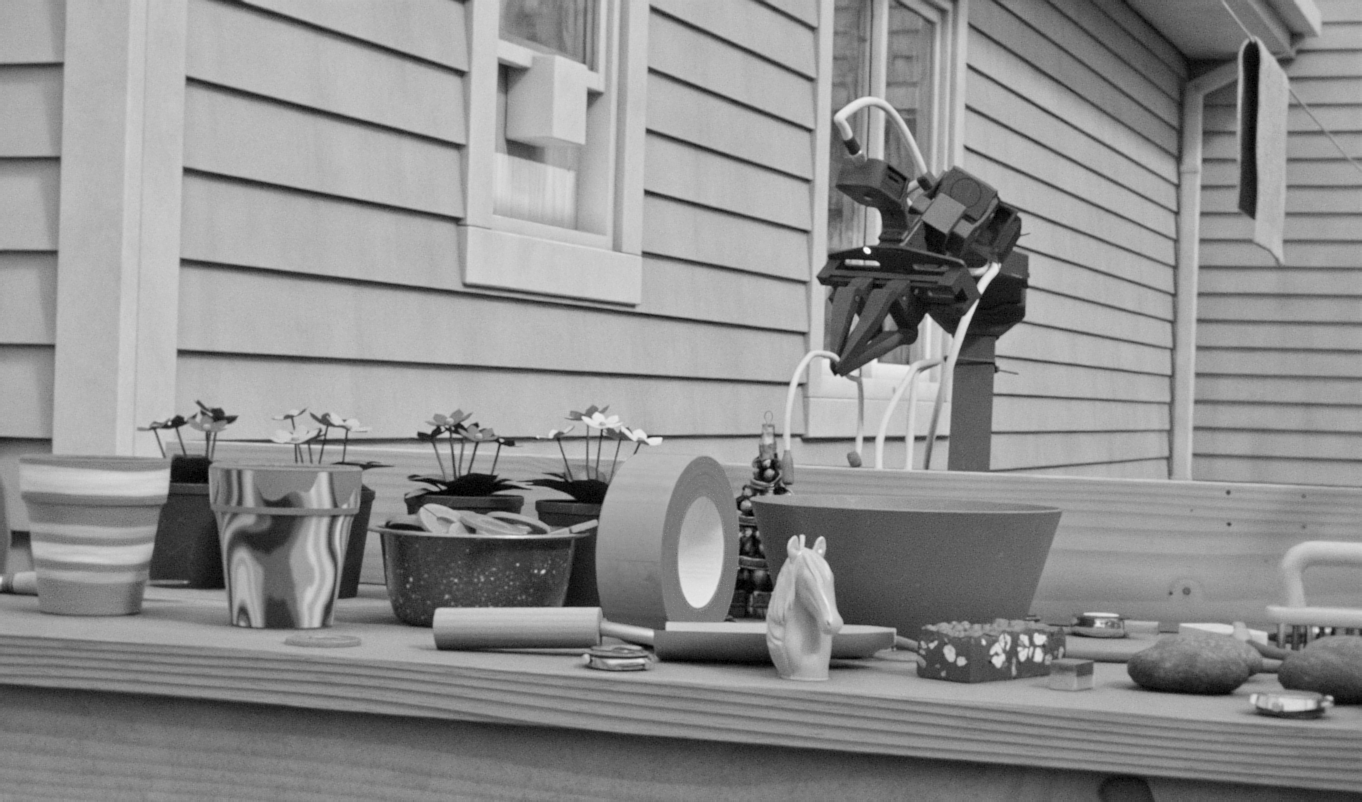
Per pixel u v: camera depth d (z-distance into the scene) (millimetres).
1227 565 1946
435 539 1792
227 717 1676
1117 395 9294
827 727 1499
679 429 4844
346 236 3543
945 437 6879
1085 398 8767
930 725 1478
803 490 2062
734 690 1519
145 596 2003
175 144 3084
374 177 3613
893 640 1621
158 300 3058
